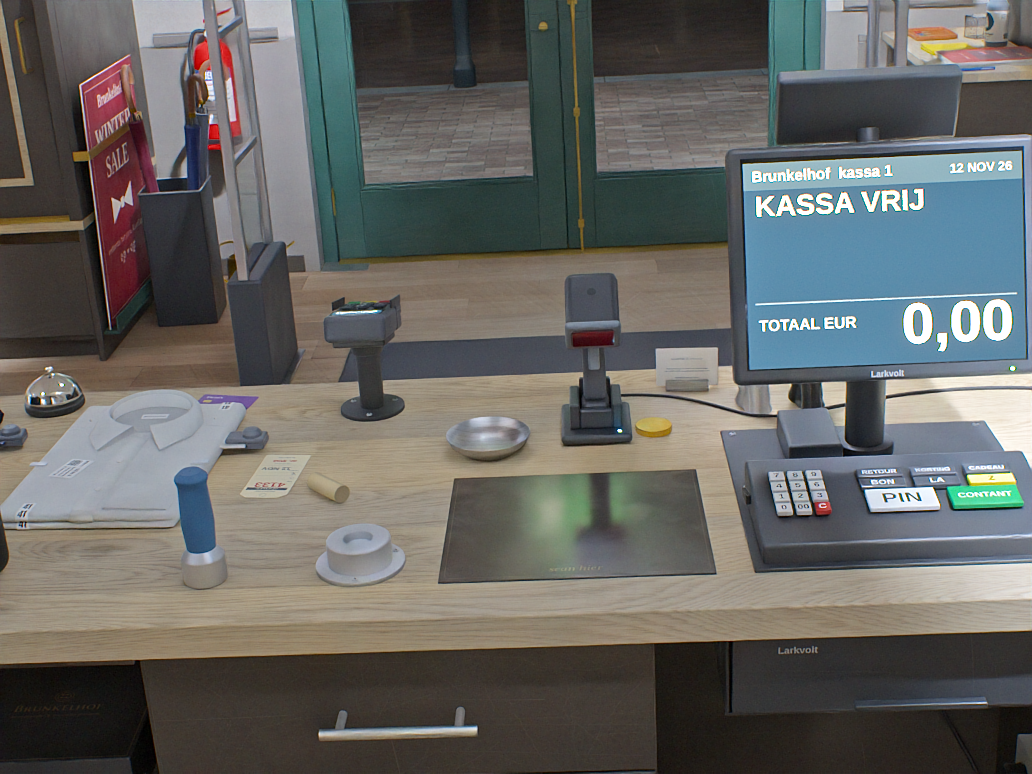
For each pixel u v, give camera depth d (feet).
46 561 5.556
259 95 18.640
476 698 5.207
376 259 19.748
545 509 5.703
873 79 5.548
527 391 6.862
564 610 5.012
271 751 5.318
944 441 6.056
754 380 5.508
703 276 18.335
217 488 6.070
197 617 5.106
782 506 5.309
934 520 5.233
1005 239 5.425
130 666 6.117
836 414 6.415
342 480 6.074
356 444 6.407
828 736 7.591
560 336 16.513
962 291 5.445
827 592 5.023
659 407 6.598
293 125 18.771
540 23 18.577
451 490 5.929
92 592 5.313
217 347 16.921
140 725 5.716
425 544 5.512
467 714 5.233
